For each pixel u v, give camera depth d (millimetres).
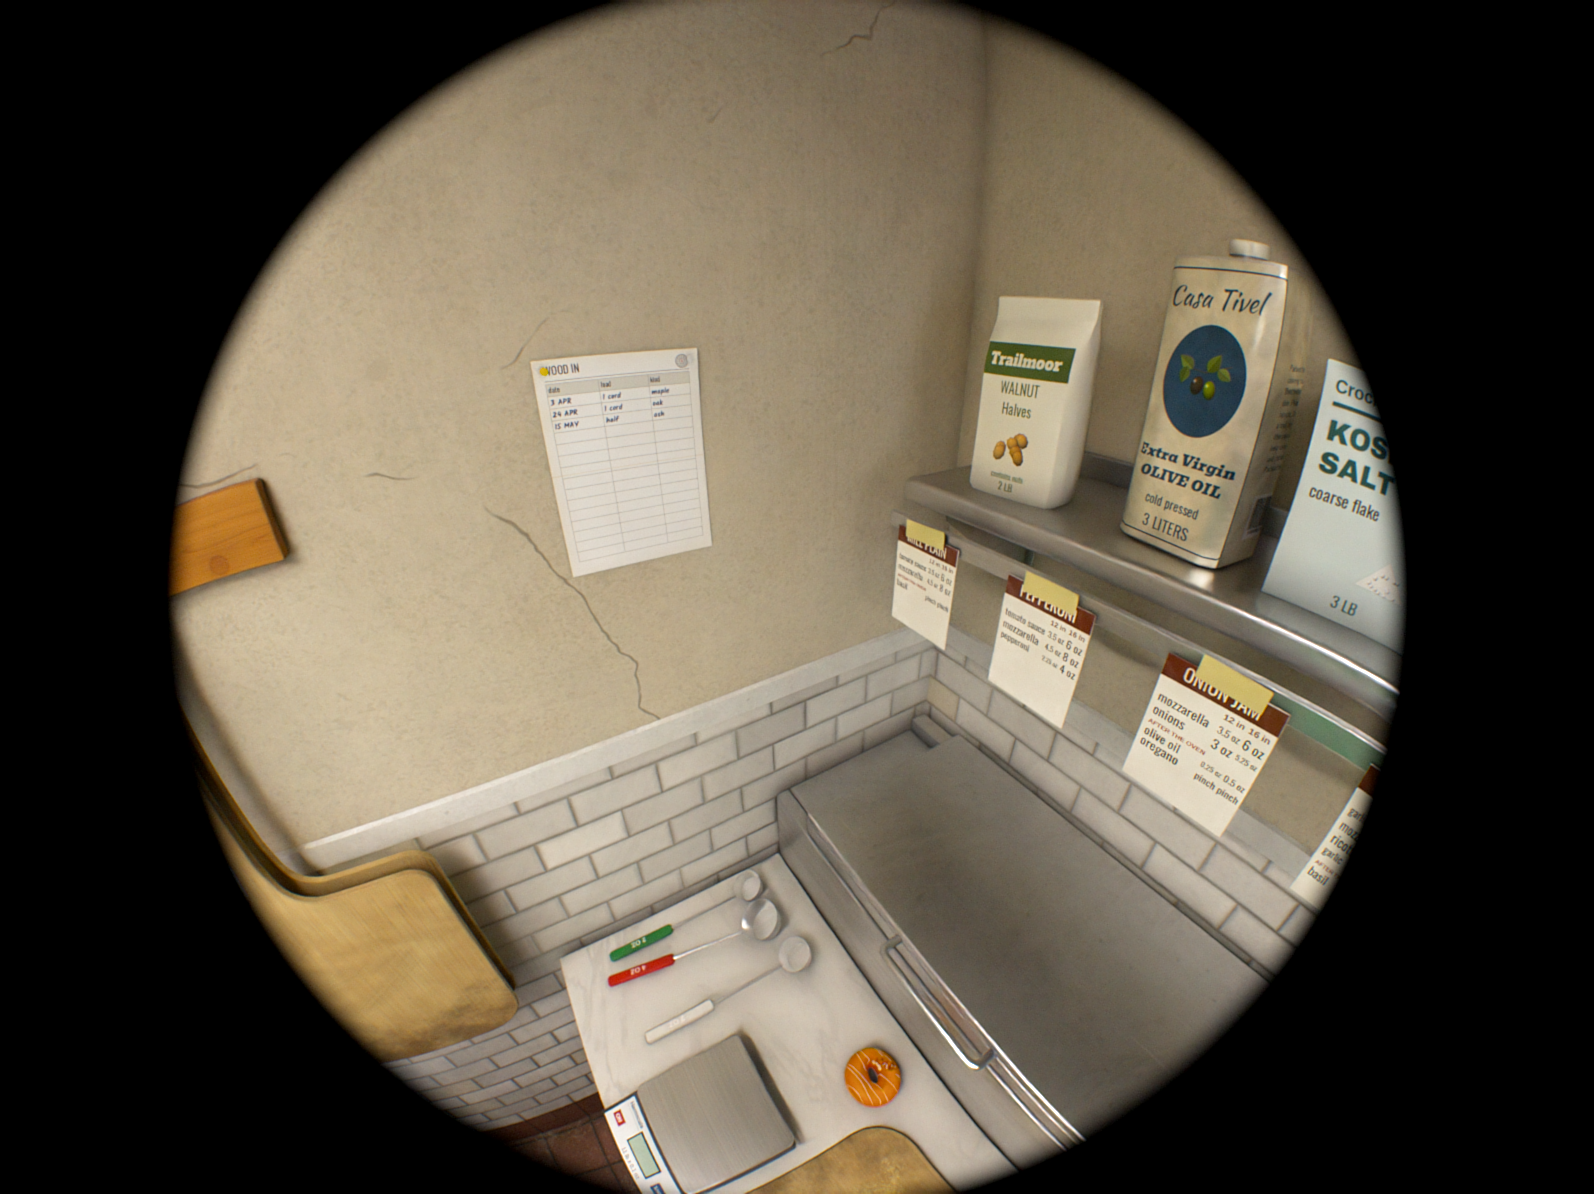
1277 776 621
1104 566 540
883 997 886
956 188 750
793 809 1049
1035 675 605
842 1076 785
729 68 538
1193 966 675
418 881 648
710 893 1089
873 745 1227
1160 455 510
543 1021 1052
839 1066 799
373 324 483
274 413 464
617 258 576
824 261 701
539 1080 1143
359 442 519
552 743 792
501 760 759
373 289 470
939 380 887
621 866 973
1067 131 625
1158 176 552
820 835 947
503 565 653
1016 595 599
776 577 881
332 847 662
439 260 490
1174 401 483
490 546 636
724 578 830
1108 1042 605
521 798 794
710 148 571
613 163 531
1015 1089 602
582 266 562
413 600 612
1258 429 422
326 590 556
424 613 625
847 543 931
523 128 473
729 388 710
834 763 1178
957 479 758
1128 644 782
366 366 495
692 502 747
